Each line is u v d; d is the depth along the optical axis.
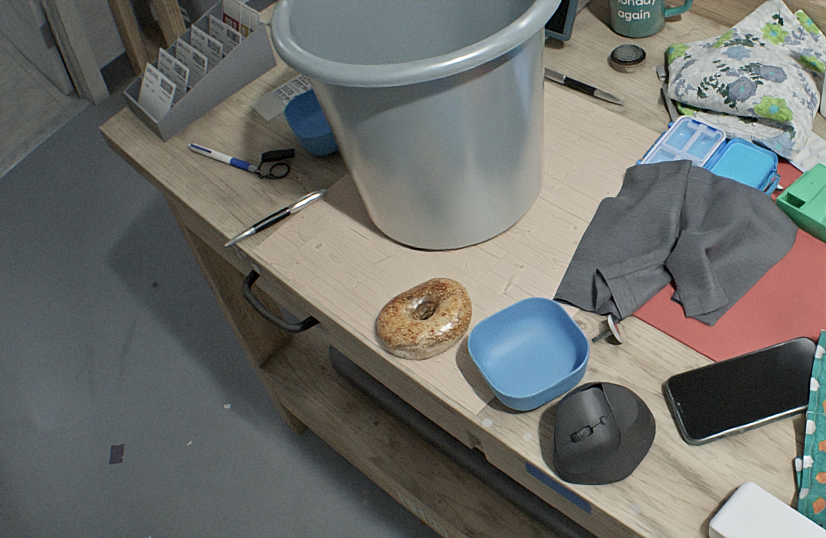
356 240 0.984
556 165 1.062
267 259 0.965
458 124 0.829
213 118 1.134
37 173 2.266
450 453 1.420
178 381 1.805
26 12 2.324
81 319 1.910
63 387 1.778
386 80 0.744
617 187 1.037
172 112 1.092
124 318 1.916
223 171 1.063
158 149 1.096
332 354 1.532
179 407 1.762
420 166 0.858
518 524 1.365
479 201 0.921
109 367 1.822
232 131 1.114
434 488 1.402
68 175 2.254
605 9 1.279
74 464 1.649
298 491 1.648
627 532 0.780
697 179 1.007
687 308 0.914
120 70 2.494
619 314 0.907
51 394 1.764
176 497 1.621
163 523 1.580
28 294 1.959
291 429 1.728
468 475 1.419
